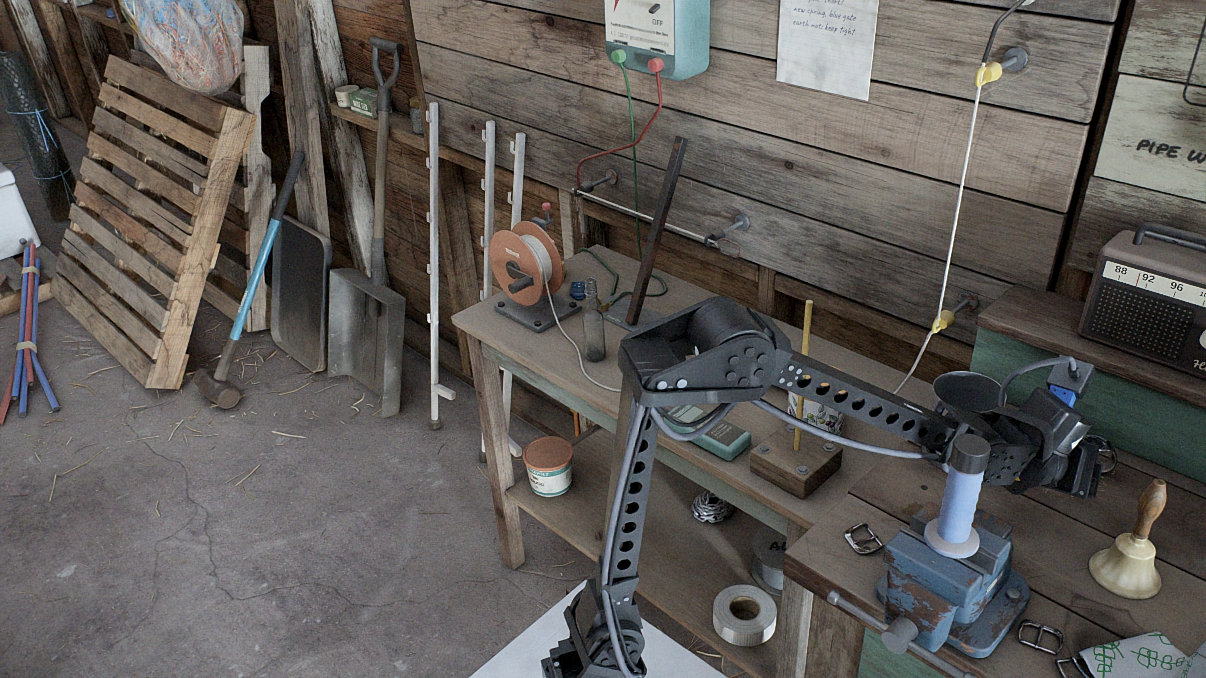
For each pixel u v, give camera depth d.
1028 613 1.118
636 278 2.117
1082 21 1.262
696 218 1.969
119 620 2.348
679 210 1.996
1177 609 1.111
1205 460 1.273
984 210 1.482
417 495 2.687
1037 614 1.116
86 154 5.277
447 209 2.780
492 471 2.250
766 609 1.869
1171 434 1.292
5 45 5.926
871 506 1.286
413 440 2.904
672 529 2.129
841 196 1.672
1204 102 1.196
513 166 2.376
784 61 1.635
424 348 3.281
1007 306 1.437
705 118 1.836
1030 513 1.259
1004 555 1.035
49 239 4.327
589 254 2.230
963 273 1.558
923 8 1.414
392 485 2.729
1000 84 1.378
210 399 3.089
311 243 3.164
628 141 2.021
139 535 2.607
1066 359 1.094
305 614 2.332
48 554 2.562
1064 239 1.519
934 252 1.581
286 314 3.377
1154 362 1.293
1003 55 1.356
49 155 4.345
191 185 3.598
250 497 2.718
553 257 1.903
